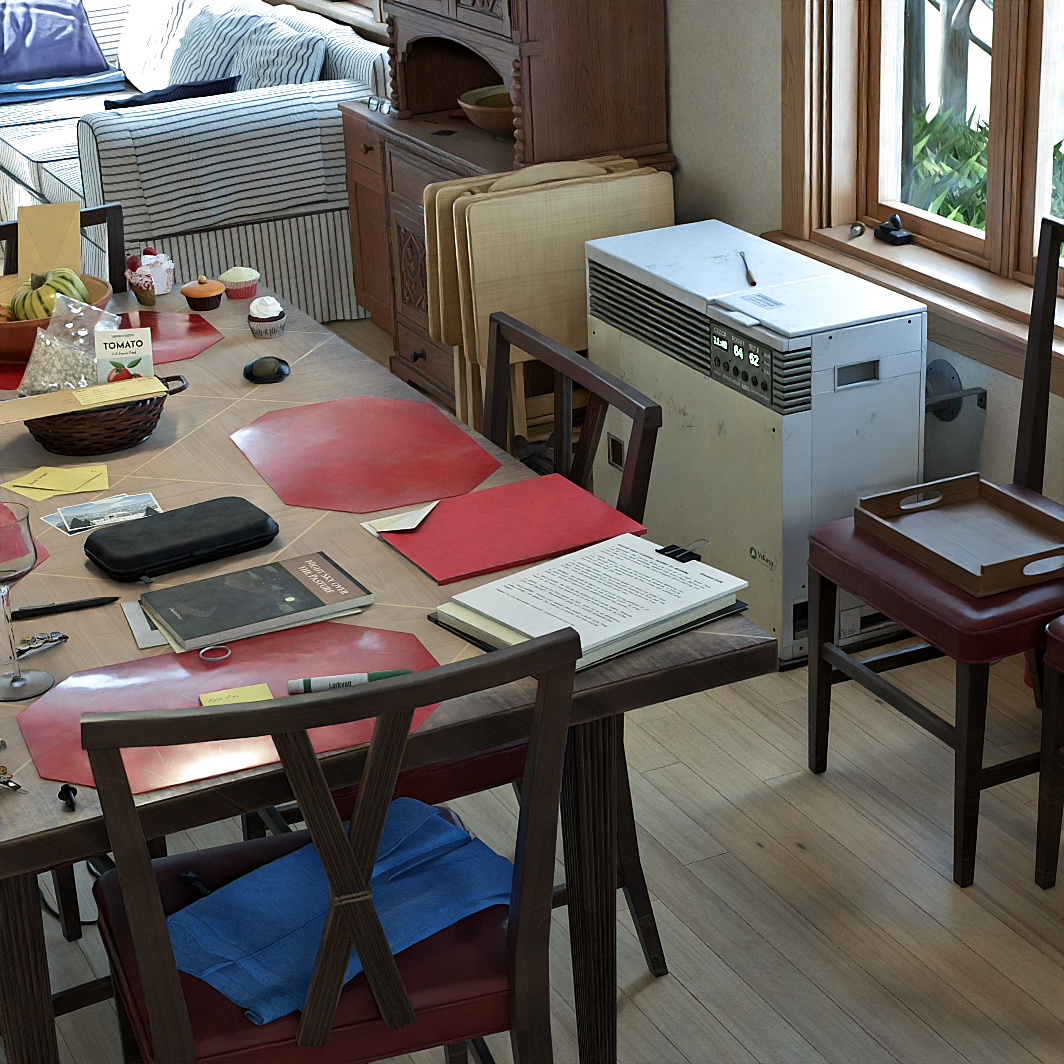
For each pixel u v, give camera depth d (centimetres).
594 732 270.5
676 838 357.6
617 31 490.4
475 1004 242.9
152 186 596.9
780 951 326.1
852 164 459.3
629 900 315.7
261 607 262.3
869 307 399.9
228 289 390.3
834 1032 306.9
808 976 319.8
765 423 399.8
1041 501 363.4
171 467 312.9
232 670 249.9
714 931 331.8
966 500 364.0
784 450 396.3
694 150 498.4
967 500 364.0
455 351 487.7
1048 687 325.8
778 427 395.9
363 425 325.1
